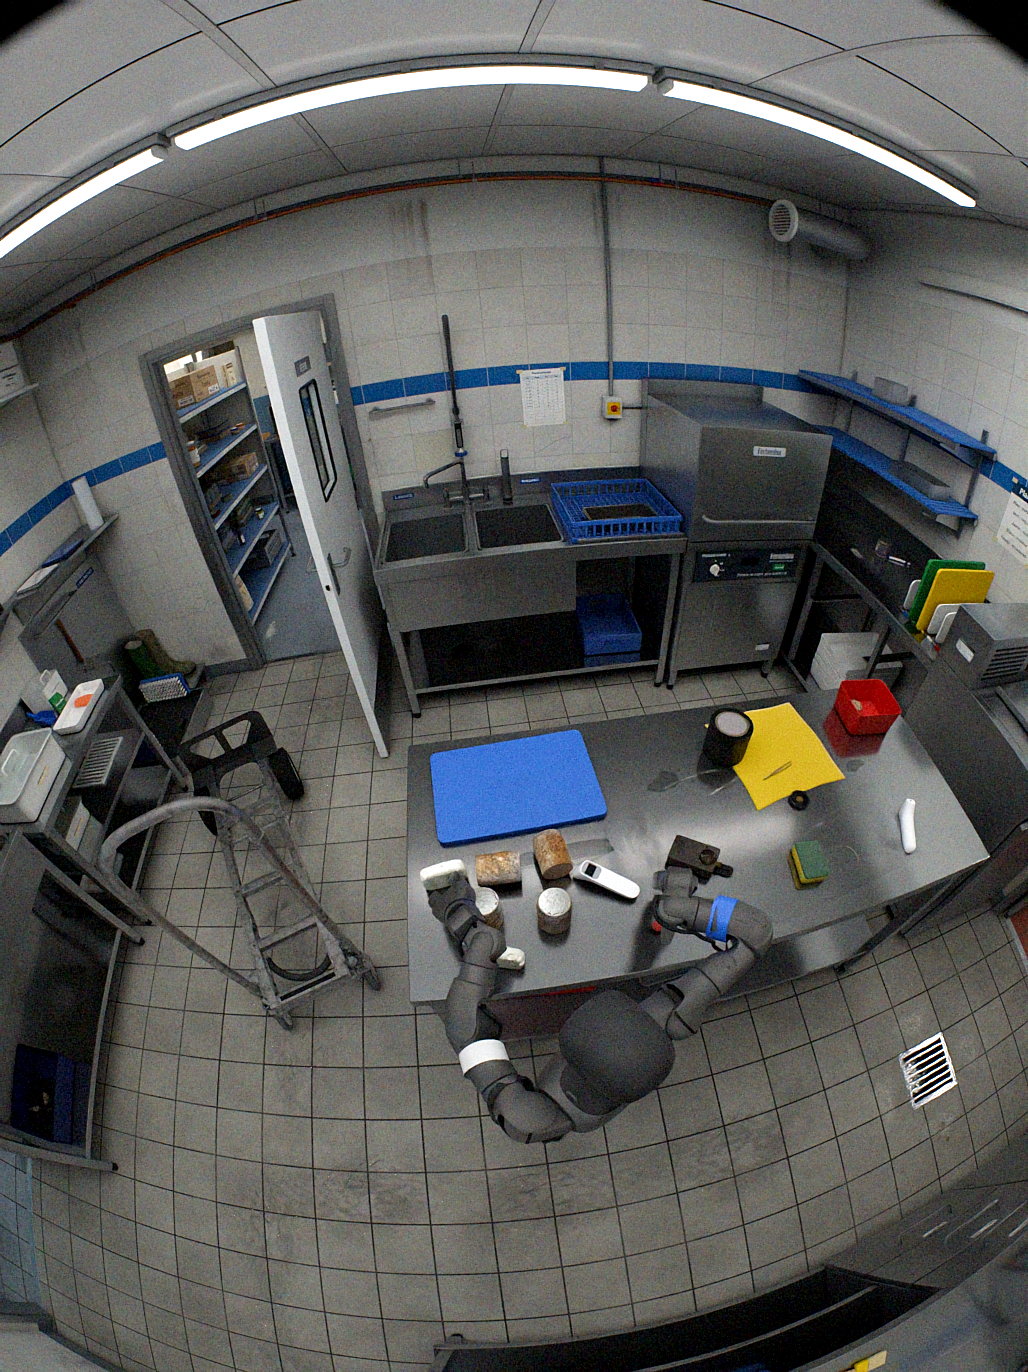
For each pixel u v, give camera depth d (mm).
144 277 1476
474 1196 1233
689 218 1593
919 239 1113
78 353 1633
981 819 1226
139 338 1698
